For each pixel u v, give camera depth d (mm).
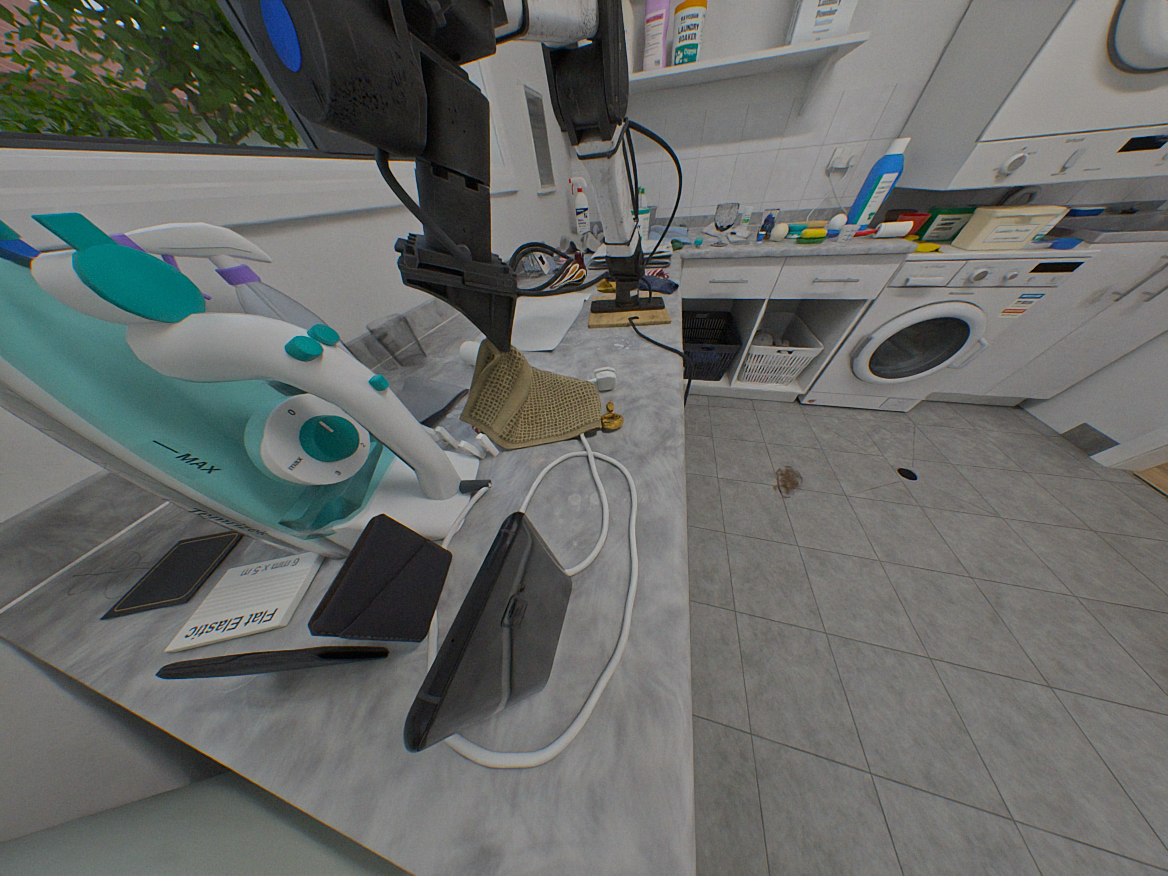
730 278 1169
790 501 1178
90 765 300
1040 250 940
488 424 350
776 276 1126
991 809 602
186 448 163
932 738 680
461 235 210
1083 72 705
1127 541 972
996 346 1247
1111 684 725
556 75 301
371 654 196
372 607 157
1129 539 977
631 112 1256
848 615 873
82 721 293
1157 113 725
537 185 1104
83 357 133
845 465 1294
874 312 1178
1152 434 1088
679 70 996
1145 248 929
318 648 152
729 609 907
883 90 1064
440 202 194
